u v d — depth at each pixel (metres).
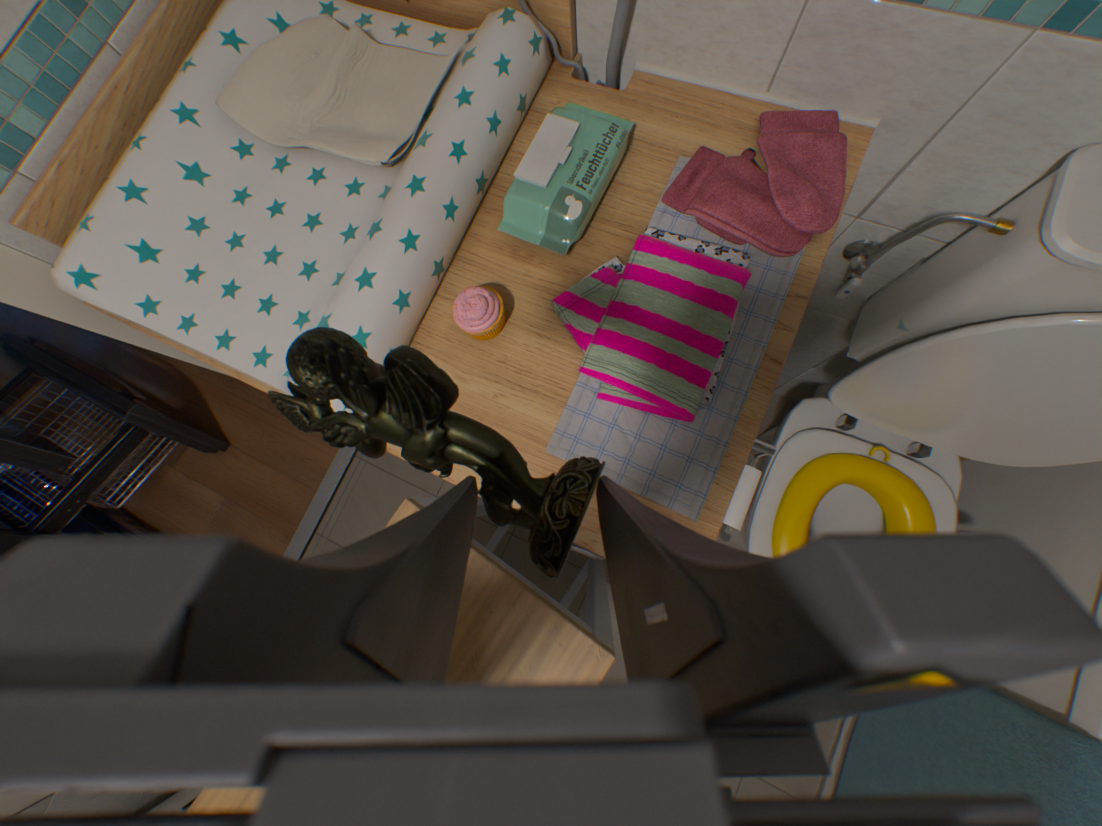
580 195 0.459
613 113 0.526
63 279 0.490
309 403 0.174
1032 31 0.363
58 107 0.489
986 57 0.390
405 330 0.472
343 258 0.490
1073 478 0.784
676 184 0.480
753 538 0.841
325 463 1.449
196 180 0.534
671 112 0.516
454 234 0.489
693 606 0.065
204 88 0.528
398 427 0.148
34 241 0.513
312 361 0.145
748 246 0.470
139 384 1.605
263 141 0.551
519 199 0.467
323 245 0.507
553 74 0.549
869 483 0.818
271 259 0.514
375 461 1.428
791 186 0.441
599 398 0.454
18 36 0.444
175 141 0.519
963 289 0.498
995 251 0.463
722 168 0.473
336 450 1.453
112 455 1.200
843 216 0.613
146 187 0.510
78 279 0.492
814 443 0.859
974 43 0.384
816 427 0.887
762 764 0.064
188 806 1.181
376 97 0.527
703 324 0.433
